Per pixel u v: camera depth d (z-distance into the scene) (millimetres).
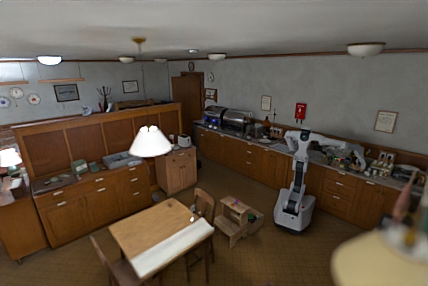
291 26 1170
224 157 5035
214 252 2800
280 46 2447
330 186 3309
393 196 2718
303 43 2112
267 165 4141
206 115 5433
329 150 3400
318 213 3505
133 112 3533
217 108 5258
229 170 5003
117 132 3456
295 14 890
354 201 3090
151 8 772
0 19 854
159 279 2071
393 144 3135
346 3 730
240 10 819
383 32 1392
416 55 2730
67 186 2708
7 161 2797
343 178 3132
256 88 4724
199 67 5971
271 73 4364
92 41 1709
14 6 689
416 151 2956
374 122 3249
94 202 3006
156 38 1612
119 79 6208
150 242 2001
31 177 2809
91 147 3243
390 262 602
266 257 2713
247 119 4692
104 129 3309
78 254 2775
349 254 724
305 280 2407
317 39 1780
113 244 2935
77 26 1075
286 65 4085
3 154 2773
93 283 2396
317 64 3666
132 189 3369
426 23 1053
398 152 3095
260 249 2835
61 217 2760
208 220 3390
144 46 2235
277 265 2599
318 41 1934
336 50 3174
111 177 3084
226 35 1509
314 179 3482
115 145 3485
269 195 4020
